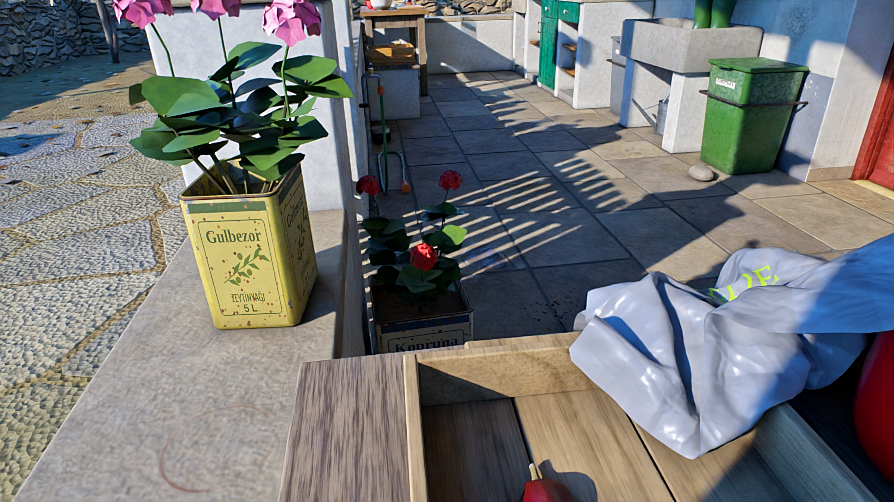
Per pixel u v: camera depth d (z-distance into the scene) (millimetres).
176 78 591
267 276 655
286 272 657
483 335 1690
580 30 4188
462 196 2760
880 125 2676
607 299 334
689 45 2969
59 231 2512
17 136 4164
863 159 2757
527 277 2005
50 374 1574
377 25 4771
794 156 2881
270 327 693
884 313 250
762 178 2883
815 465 245
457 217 2521
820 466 242
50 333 1758
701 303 320
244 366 627
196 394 585
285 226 646
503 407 327
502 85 5509
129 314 1852
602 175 2987
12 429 1370
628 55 3630
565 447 297
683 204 2587
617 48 4069
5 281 2087
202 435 531
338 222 992
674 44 3063
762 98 2727
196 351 655
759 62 2814
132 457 507
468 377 321
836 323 258
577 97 4400
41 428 1373
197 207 610
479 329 1719
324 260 859
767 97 2729
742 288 374
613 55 4154
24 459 1281
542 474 282
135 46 9763
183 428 540
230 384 599
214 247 634
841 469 233
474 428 312
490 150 3467
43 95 5939
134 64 8092
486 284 1968
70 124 4547
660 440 286
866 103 2662
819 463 242
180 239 2392
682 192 2729
